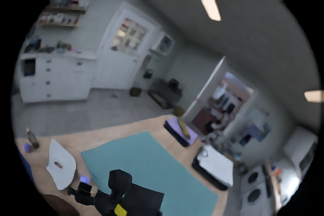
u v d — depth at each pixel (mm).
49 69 575
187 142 610
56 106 912
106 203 82
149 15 1590
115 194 110
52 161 112
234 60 2133
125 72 2347
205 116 4625
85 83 1259
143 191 95
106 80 2088
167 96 3594
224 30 1191
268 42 586
